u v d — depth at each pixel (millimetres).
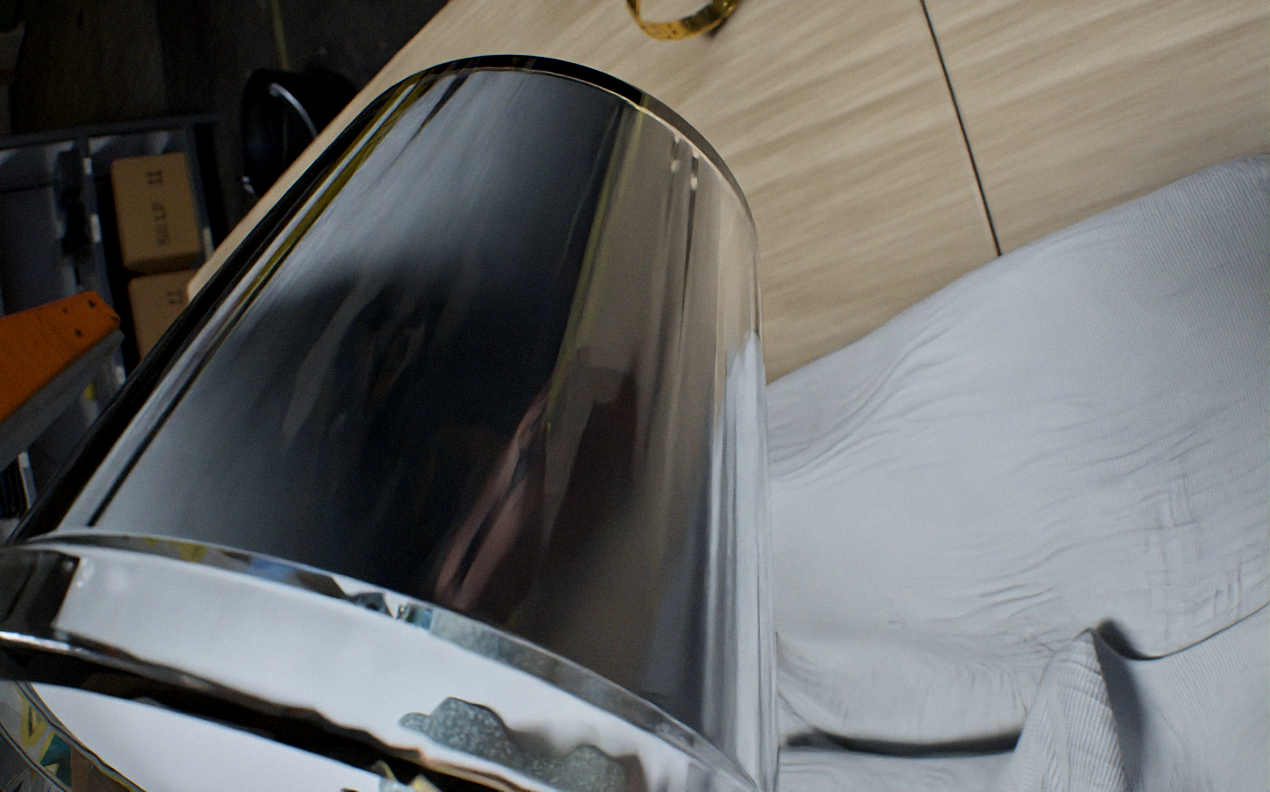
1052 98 361
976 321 345
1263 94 303
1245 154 313
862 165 428
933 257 411
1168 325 317
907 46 401
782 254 468
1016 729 388
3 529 3152
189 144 3358
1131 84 337
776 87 453
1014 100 372
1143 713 328
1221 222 290
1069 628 347
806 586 397
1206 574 312
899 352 374
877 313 436
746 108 468
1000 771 344
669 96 502
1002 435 340
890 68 409
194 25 3545
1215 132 319
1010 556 343
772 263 474
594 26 532
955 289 355
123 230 3226
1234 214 286
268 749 96
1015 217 381
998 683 393
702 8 466
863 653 442
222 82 3380
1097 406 331
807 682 455
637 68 514
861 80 420
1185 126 326
